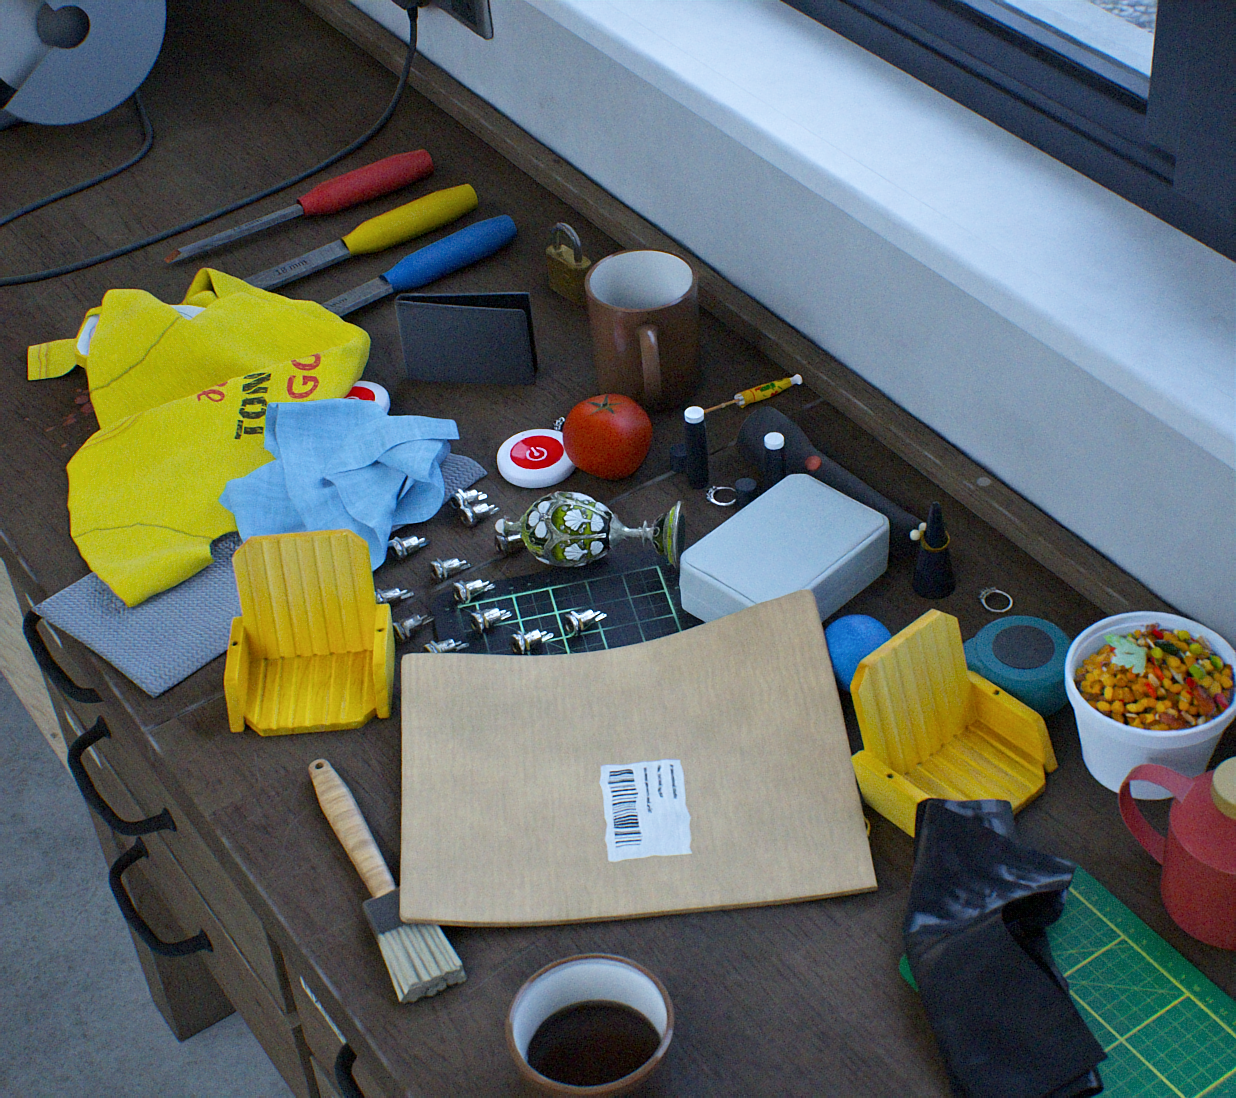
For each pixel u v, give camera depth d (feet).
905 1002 3.952
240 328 5.499
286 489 5.089
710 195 5.604
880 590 4.803
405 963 4.037
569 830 4.291
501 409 5.402
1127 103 4.704
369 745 4.540
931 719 4.356
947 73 5.093
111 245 6.107
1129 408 4.493
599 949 4.091
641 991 3.869
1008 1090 3.728
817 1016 3.941
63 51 6.283
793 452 5.032
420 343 5.435
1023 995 3.793
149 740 4.603
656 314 5.152
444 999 4.025
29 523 5.179
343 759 4.514
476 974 4.065
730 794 4.335
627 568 4.897
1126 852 4.187
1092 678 4.254
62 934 8.024
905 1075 3.832
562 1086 3.670
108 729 5.834
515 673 4.618
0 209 6.296
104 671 4.767
